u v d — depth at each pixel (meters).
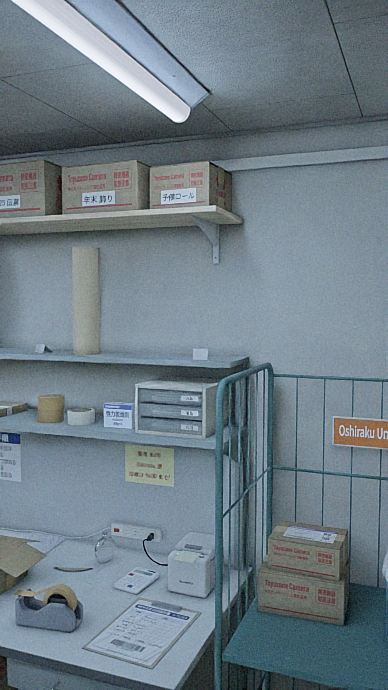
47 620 1.756
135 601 1.925
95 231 2.340
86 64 1.522
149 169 1.973
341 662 1.555
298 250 2.059
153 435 1.984
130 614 1.843
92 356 2.116
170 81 1.549
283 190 2.065
